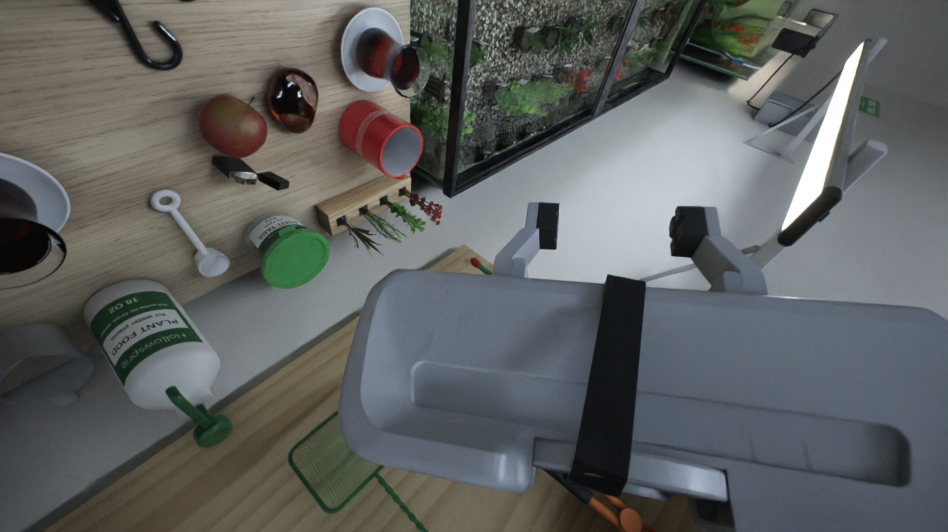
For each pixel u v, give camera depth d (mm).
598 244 746
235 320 520
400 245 666
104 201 371
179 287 482
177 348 380
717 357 116
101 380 442
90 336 433
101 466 385
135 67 333
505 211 778
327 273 600
